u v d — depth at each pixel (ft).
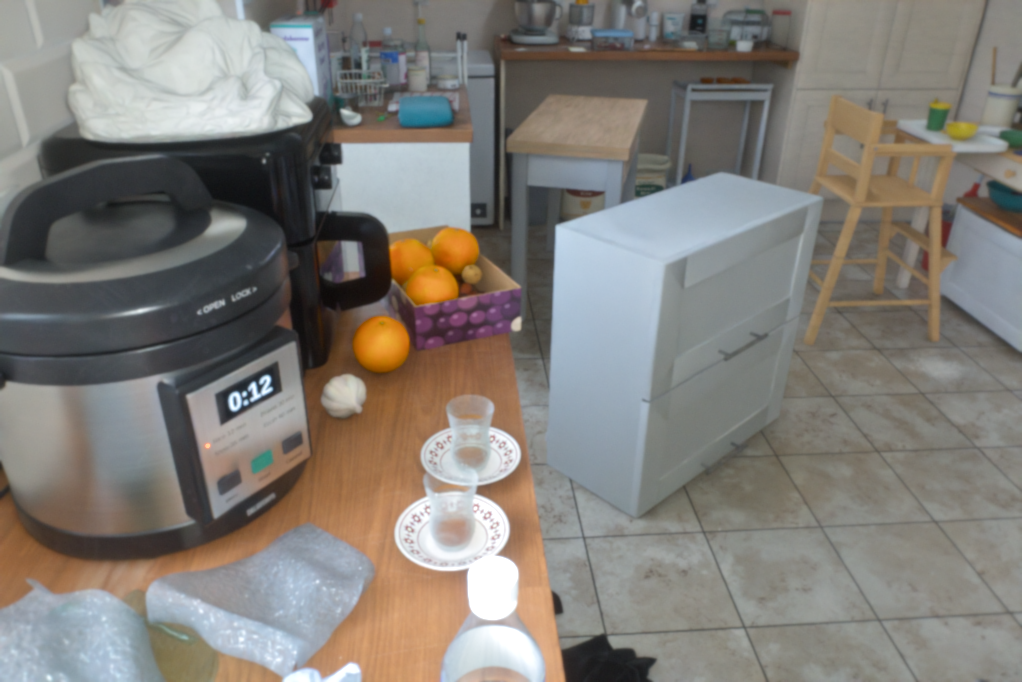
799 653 5.877
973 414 8.809
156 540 2.396
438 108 7.772
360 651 2.187
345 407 3.124
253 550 2.530
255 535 2.592
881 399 9.062
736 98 13.535
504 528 2.545
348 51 11.048
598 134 9.788
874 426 8.569
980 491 7.603
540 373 9.472
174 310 2.116
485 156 13.227
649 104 14.928
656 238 6.464
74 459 2.235
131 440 2.230
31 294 2.056
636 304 6.326
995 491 7.606
